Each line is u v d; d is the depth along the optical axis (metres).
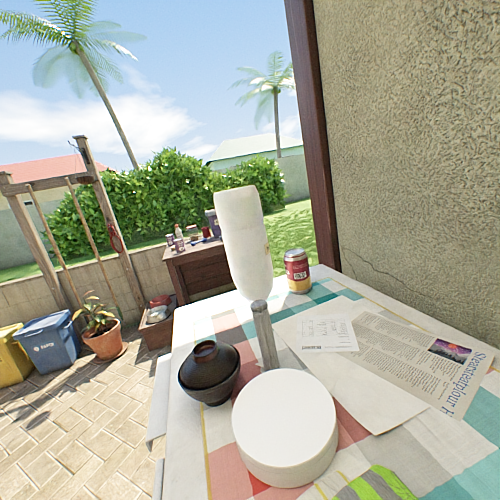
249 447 0.275
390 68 0.527
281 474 0.253
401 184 0.577
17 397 1.762
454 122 0.439
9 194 1.890
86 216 7.117
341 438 0.297
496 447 0.258
